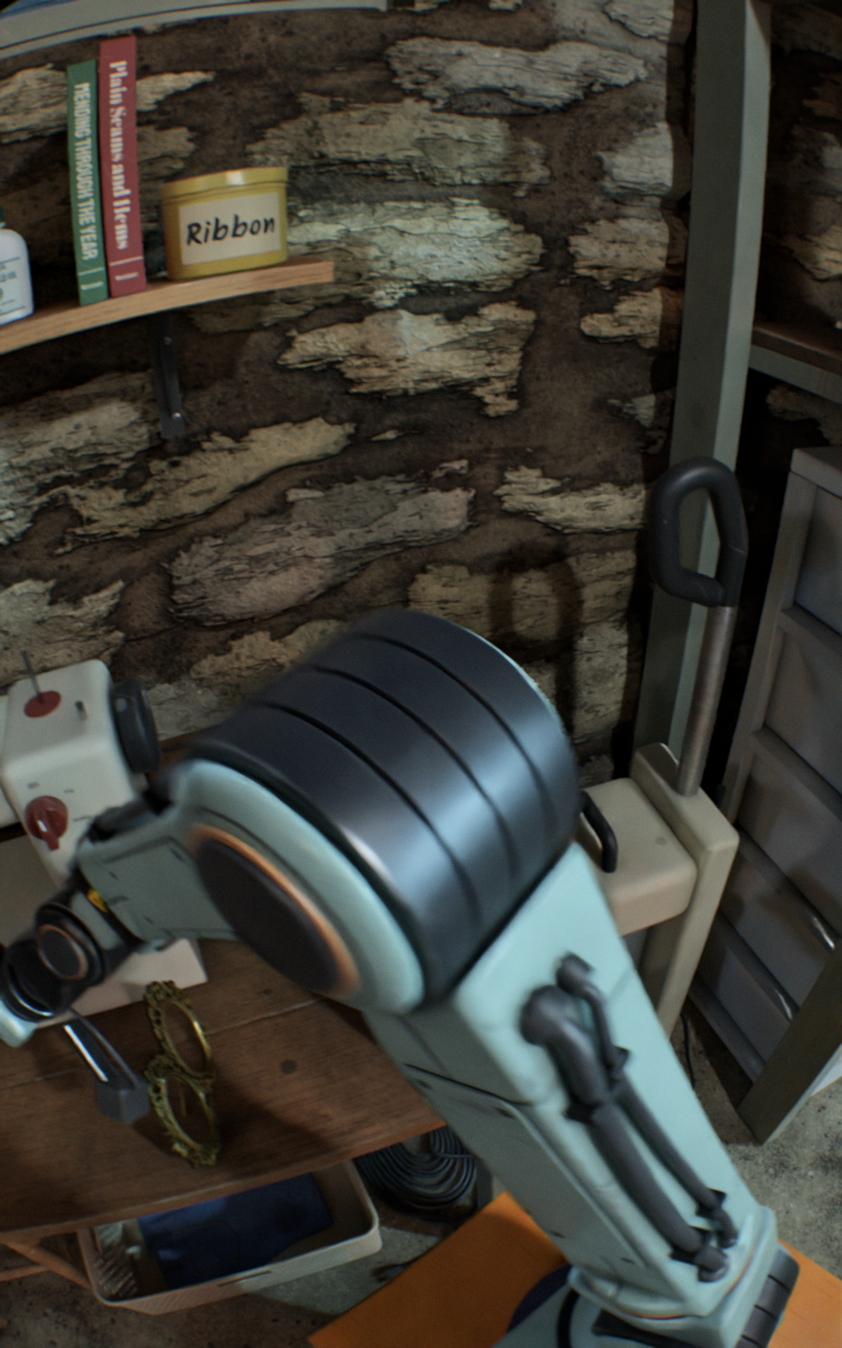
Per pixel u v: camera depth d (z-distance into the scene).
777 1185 1.140
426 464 0.909
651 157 0.734
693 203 0.745
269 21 0.494
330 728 0.128
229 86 0.524
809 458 0.815
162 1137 0.513
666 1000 1.117
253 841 0.123
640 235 0.801
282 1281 0.985
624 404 0.949
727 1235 0.200
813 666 0.954
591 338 0.884
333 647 0.149
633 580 1.156
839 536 0.846
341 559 0.912
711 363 0.833
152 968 0.589
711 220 0.733
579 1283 0.234
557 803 0.150
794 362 0.760
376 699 0.134
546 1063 0.152
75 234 0.418
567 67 0.626
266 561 0.871
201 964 0.623
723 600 0.781
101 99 0.355
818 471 0.808
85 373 0.652
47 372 0.633
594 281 0.845
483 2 0.548
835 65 0.722
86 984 0.325
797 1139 1.208
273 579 0.887
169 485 0.760
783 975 1.185
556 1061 0.155
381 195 0.676
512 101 0.644
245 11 0.518
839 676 0.914
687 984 1.106
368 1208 0.996
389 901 0.122
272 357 0.742
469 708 0.139
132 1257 0.984
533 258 0.775
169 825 0.188
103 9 0.443
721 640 0.811
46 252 0.548
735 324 0.784
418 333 0.781
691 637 1.063
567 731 1.279
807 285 0.959
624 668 1.247
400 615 0.154
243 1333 0.913
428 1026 0.153
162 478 0.758
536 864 0.151
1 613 0.738
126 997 0.595
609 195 0.772
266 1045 0.589
